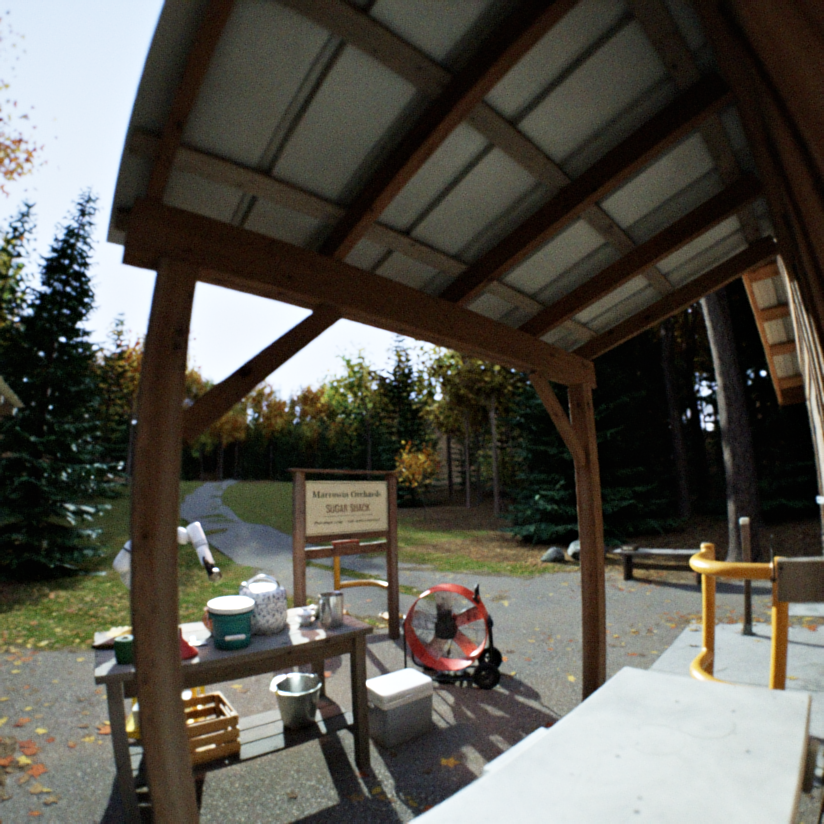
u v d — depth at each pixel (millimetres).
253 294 1004
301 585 3455
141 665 655
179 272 819
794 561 1076
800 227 677
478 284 1347
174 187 897
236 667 1623
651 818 556
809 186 417
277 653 1711
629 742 816
